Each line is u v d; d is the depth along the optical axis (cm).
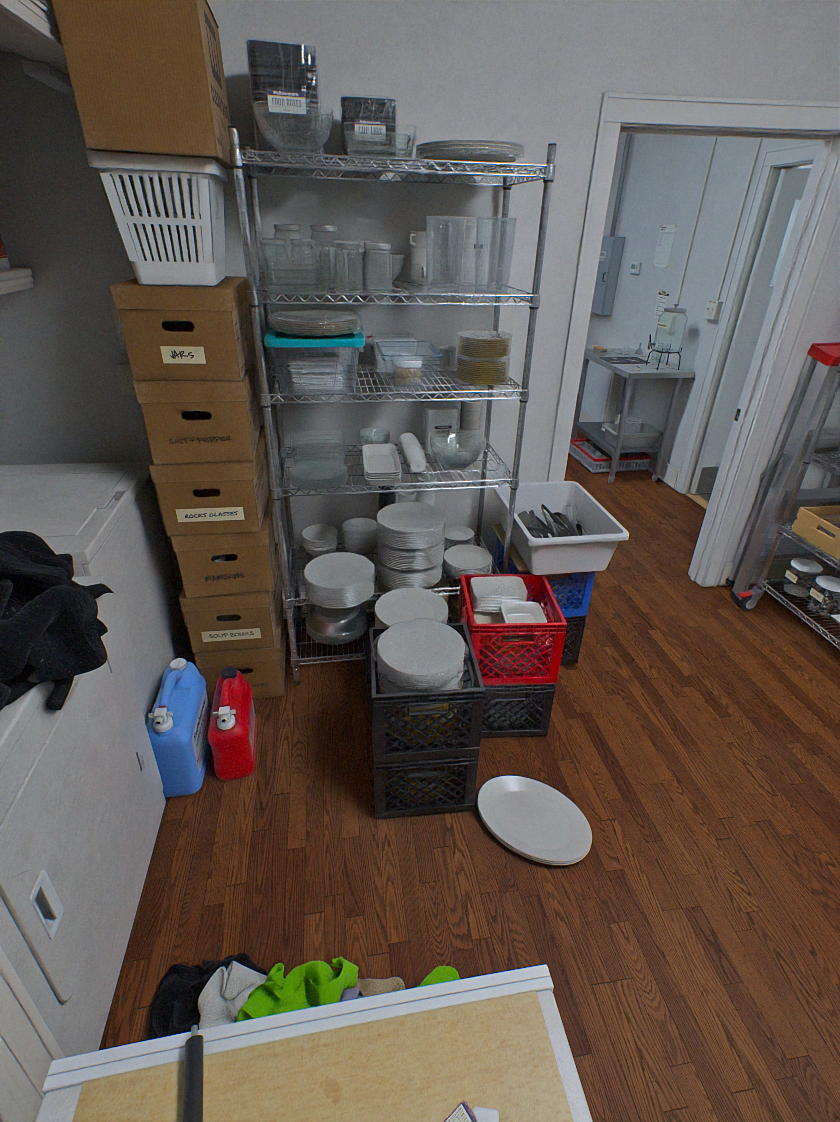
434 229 214.6
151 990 148.5
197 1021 138.4
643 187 466.7
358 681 248.1
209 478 188.2
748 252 357.9
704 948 160.2
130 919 156.7
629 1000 149.0
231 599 212.5
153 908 165.6
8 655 107.4
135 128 139.9
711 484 431.9
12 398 219.3
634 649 271.9
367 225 210.5
